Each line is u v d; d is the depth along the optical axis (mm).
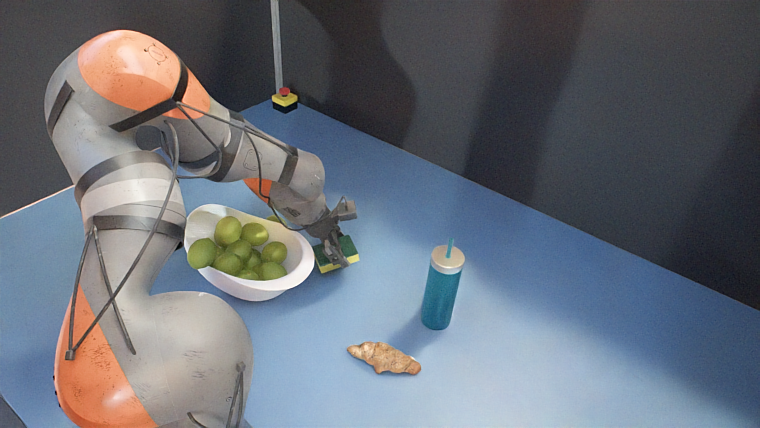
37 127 1434
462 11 1483
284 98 1995
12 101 1358
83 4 1395
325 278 1361
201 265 1162
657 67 1249
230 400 735
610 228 1521
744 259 1335
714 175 1285
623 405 1131
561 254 1494
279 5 1903
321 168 1115
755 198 1254
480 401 1115
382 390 1120
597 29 1290
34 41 1340
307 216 1166
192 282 1321
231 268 1203
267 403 1080
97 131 787
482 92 1565
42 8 1323
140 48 763
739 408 1144
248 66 1940
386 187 1688
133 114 793
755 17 1094
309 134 1909
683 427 1100
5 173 1419
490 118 1591
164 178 760
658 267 1478
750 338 1299
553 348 1236
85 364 642
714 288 1418
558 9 1323
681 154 1308
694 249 1401
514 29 1416
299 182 1057
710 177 1292
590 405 1125
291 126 1945
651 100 1291
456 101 1636
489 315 1301
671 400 1148
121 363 641
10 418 1024
